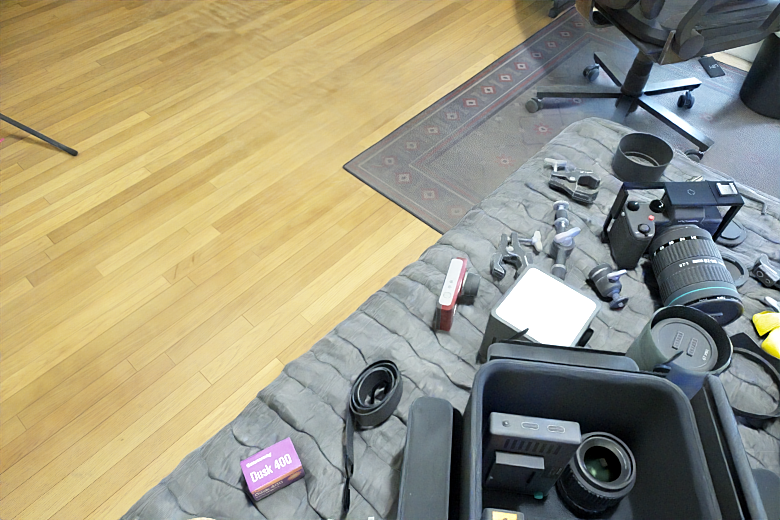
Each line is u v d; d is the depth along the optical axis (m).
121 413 1.300
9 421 1.289
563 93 1.913
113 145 1.922
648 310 0.757
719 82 2.137
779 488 0.576
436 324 0.723
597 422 0.564
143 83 2.159
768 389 0.683
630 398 0.521
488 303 0.769
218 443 0.651
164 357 1.394
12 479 1.206
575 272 0.802
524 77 2.164
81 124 1.998
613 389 0.513
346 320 0.771
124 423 1.285
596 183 0.888
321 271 1.565
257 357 1.393
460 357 0.714
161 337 1.431
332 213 1.709
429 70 2.208
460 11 2.510
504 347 0.574
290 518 0.589
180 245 1.629
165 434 1.268
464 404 0.664
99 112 2.043
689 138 1.778
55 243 1.637
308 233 1.657
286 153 1.890
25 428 1.278
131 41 2.358
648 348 0.606
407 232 1.658
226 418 1.291
